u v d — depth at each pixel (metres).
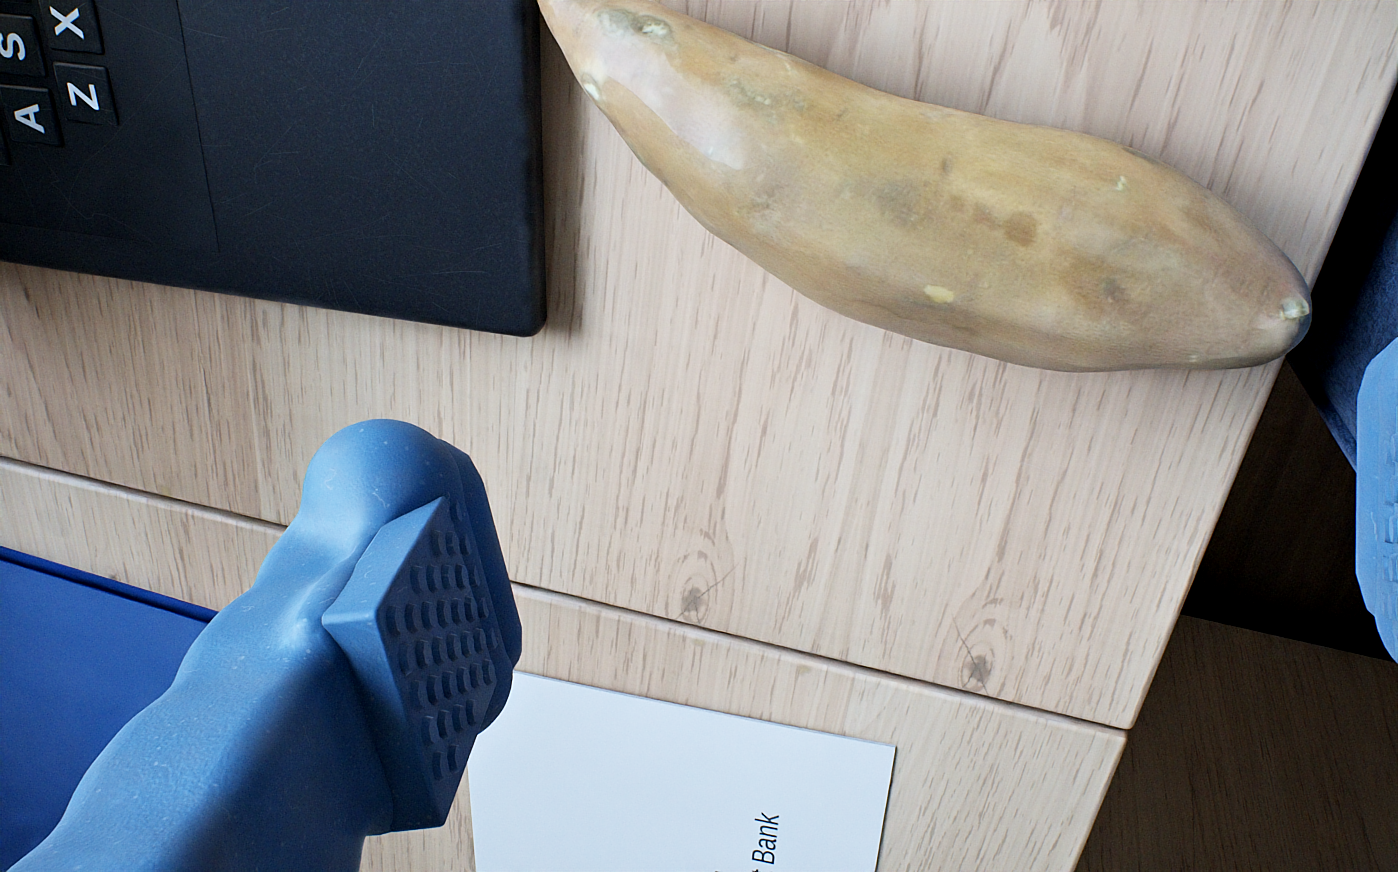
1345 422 0.352
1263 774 0.943
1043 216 0.277
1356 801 0.928
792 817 0.458
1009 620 0.394
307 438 0.427
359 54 0.334
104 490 0.464
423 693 0.121
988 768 0.426
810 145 0.280
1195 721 0.985
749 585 0.412
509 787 0.489
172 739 0.101
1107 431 0.353
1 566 0.491
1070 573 0.380
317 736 0.108
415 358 0.399
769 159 0.281
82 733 0.532
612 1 0.293
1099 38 0.302
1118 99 0.308
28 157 0.377
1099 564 0.376
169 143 0.362
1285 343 0.278
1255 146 0.306
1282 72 0.296
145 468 0.453
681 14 0.295
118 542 0.476
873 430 0.371
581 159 0.351
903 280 0.288
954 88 0.316
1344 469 1.118
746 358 0.370
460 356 0.394
